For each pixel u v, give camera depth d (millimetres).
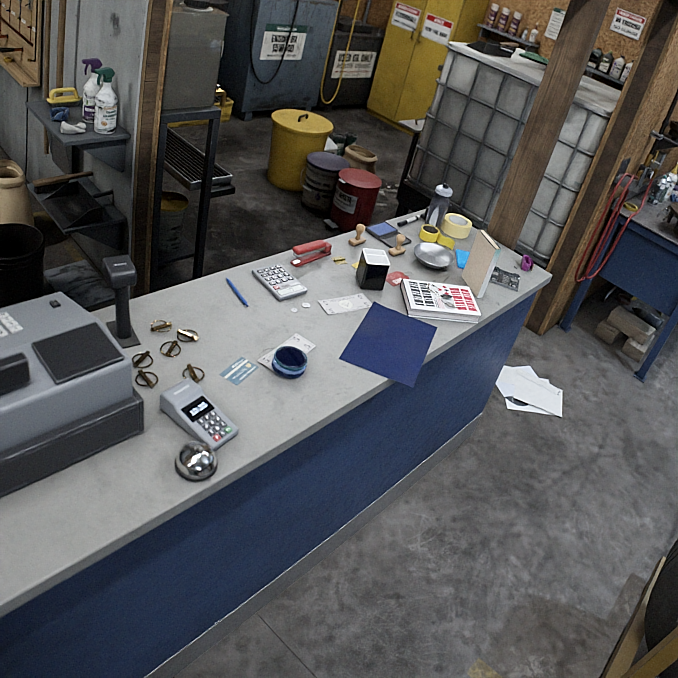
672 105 3161
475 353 2070
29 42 2845
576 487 2559
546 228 3455
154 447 1086
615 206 3093
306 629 1685
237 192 4093
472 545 2148
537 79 3275
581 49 1987
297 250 1773
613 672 1650
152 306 1444
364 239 2042
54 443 925
